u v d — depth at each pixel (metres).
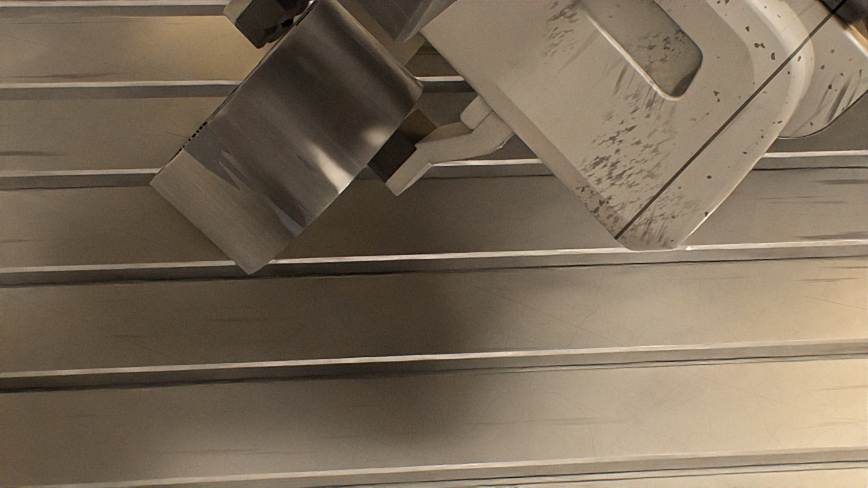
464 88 0.812
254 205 0.427
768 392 0.710
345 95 0.425
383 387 0.695
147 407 0.680
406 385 0.697
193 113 0.778
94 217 0.736
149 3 0.819
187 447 0.670
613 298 0.734
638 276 0.742
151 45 0.801
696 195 0.415
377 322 0.715
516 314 0.724
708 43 0.400
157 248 0.729
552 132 0.425
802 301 0.741
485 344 0.713
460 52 0.428
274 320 0.711
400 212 0.753
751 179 0.782
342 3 0.537
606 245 0.751
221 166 0.423
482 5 0.421
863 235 0.767
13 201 0.738
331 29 0.432
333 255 0.735
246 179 0.423
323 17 0.432
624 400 0.702
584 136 0.422
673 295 0.737
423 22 0.350
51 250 0.724
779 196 0.777
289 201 0.424
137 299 0.712
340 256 0.735
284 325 0.710
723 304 0.737
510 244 0.747
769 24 0.393
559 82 0.419
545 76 0.420
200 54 0.801
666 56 0.408
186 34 0.808
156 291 0.715
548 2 0.413
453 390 0.697
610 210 0.426
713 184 0.412
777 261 0.755
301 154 0.421
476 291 0.729
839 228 0.769
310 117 0.421
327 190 0.423
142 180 0.760
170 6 0.822
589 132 0.421
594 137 0.421
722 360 0.733
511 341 0.715
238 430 0.677
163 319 0.707
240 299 0.716
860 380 0.718
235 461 0.668
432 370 0.717
